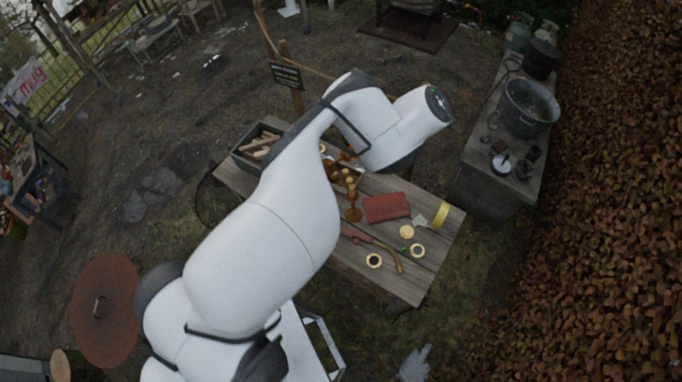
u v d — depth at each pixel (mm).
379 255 844
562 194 1283
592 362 473
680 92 405
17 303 1696
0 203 2571
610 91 979
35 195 2420
